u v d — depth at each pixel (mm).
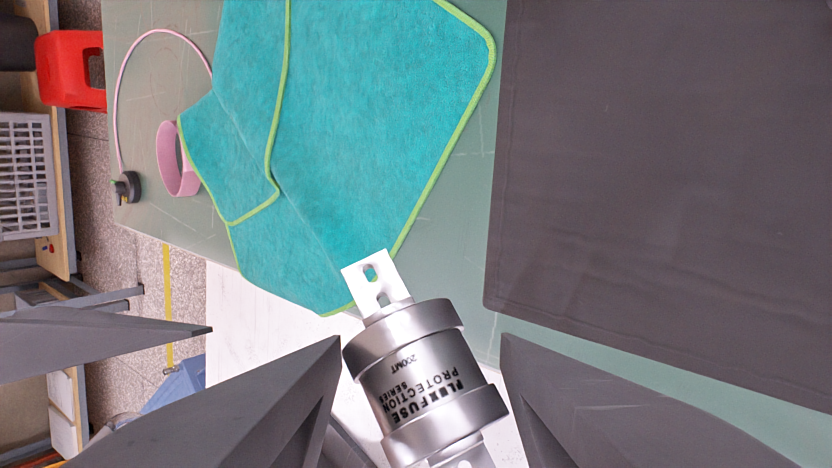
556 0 305
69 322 139
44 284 2697
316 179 442
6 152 2615
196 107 529
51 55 2087
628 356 306
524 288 341
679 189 278
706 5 260
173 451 78
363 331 127
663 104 277
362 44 399
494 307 357
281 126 455
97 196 2599
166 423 87
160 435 82
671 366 292
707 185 269
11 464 2871
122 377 2683
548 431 118
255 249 515
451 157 365
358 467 568
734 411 275
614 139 295
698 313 279
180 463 74
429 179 376
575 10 299
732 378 273
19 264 2662
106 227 2579
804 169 244
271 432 94
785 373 259
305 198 438
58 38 2037
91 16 2398
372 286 141
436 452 117
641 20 279
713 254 272
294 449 116
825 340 247
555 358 118
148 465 74
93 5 2372
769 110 250
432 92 365
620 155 294
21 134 2551
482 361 370
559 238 322
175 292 2230
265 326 658
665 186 282
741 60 254
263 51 461
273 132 452
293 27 443
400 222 397
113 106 671
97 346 136
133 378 2601
